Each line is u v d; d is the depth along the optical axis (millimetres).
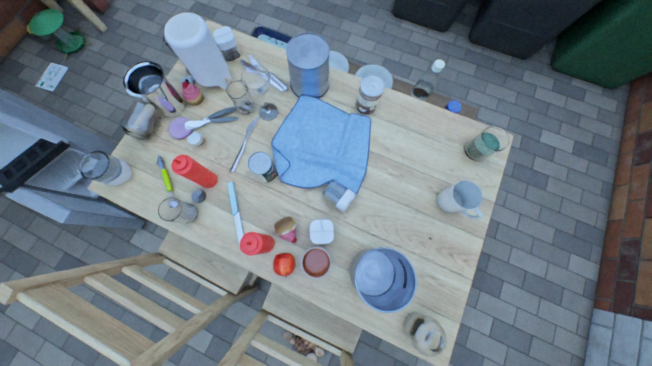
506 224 1414
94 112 1647
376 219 720
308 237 710
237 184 754
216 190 751
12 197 1019
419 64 1701
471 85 1651
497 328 1280
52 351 1287
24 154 1021
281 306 912
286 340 1238
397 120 801
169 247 973
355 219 721
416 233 708
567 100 1611
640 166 1363
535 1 1357
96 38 1804
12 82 1718
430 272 681
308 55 696
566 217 1419
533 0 1357
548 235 1395
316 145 781
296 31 1790
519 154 1521
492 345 1261
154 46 1777
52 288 577
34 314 1334
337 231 713
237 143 789
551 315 1291
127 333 552
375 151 774
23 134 984
